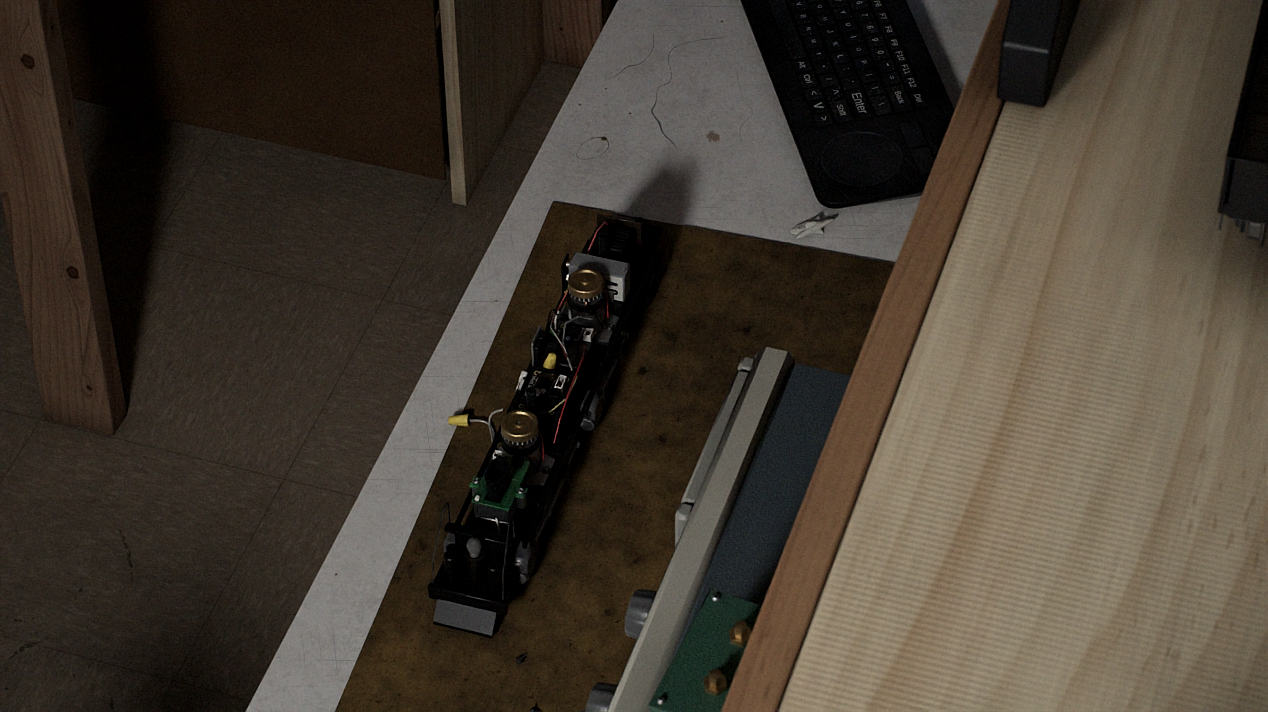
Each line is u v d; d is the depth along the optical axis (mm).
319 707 2192
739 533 1611
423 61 3742
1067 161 1316
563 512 2315
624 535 2299
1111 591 1149
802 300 2472
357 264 3836
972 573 1156
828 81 2639
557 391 2309
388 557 2289
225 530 3531
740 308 2466
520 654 2220
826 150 2582
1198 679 1120
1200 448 1199
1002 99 1342
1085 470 1192
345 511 3550
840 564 1159
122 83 3932
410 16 3700
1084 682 1119
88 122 4025
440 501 2324
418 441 2371
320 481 3582
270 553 3506
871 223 2538
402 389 3685
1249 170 1228
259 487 3577
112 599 3460
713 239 2522
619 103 2645
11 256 3850
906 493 1184
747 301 2471
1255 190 1234
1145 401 1217
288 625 3432
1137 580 1153
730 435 1657
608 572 2274
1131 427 1207
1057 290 1261
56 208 3397
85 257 3446
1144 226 1287
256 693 2201
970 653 1129
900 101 2616
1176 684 1118
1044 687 1118
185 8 3809
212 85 3883
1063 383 1224
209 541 3519
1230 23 1379
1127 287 1262
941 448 1200
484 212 3900
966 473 1191
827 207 2545
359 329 3756
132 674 3385
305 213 3901
